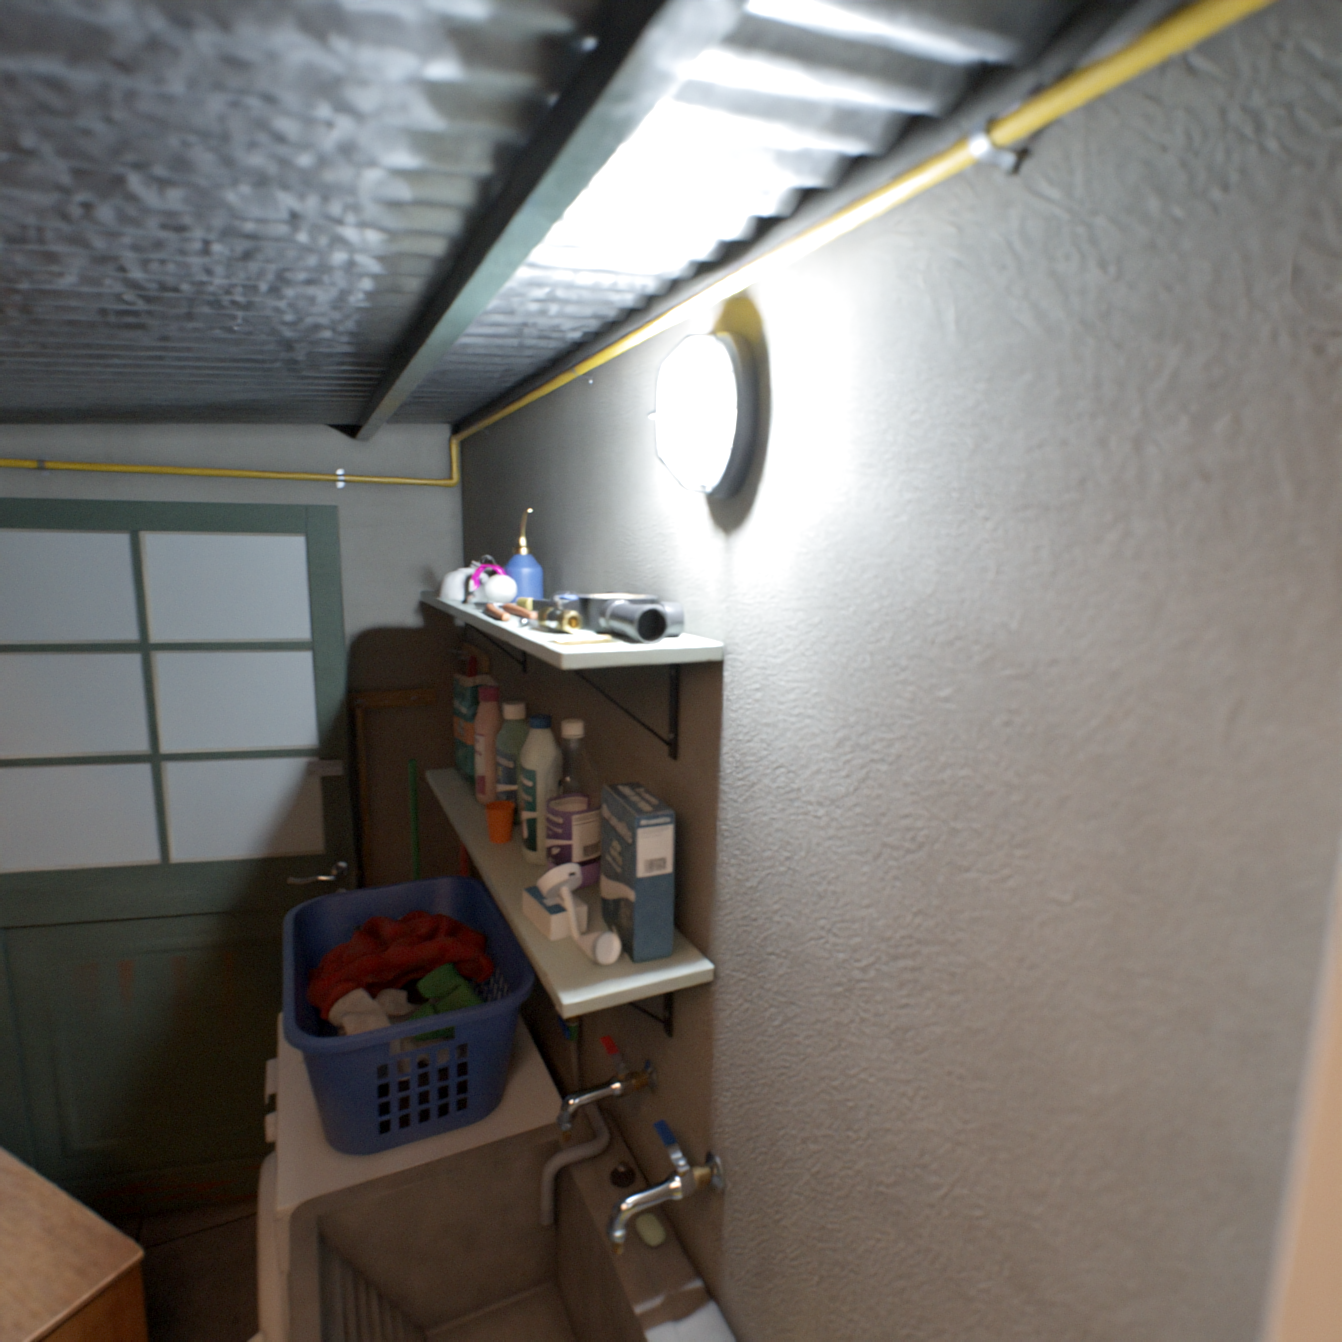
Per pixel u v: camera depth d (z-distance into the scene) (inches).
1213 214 18.07
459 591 64.44
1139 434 19.92
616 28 18.42
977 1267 26.53
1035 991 23.76
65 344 48.37
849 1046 32.25
